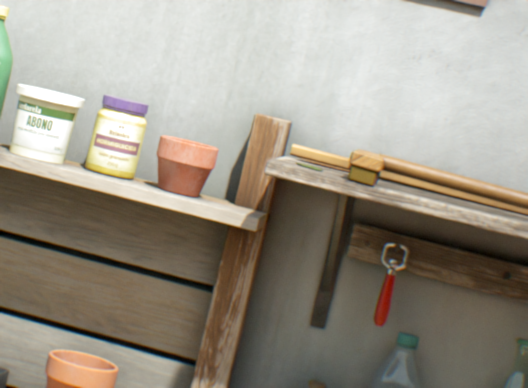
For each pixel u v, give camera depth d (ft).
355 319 8.656
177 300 8.749
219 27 8.849
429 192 8.402
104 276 8.832
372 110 8.672
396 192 7.635
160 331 8.762
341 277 8.677
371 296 8.643
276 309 8.740
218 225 8.718
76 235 8.870
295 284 8.724
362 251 8.595
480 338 8.525
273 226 8.757
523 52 8.527
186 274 8.744
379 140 8.660
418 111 8.624
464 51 8.587
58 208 8.894
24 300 8.916
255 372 8.752
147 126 8.911
